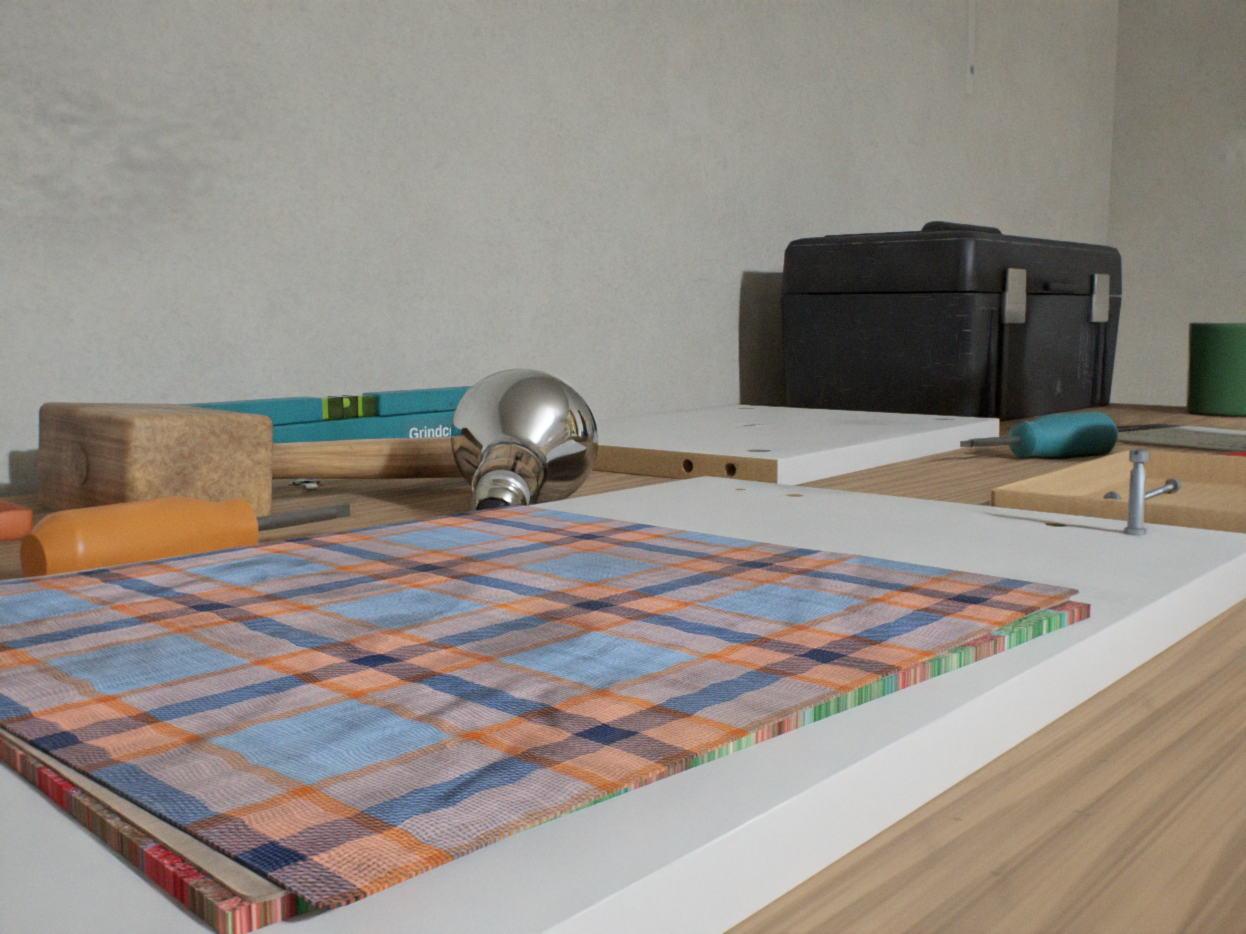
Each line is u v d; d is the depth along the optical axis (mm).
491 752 231
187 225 814
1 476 737
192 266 820
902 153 1529
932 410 1140
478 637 313
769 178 1316
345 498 707
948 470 829
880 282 1157
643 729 244
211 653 298
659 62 1164
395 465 706
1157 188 2020
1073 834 252
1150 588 394
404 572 391
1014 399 1201
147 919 180
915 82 1539
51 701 261
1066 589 364
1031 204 1834
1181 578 409
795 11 1328
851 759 244
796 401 1236
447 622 328
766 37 1291
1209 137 1961
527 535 456
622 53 1124
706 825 213
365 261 926
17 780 234
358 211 917
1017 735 302
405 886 190
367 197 922
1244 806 266
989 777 282
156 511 485
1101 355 1350
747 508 556
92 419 582
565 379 1101
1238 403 1239
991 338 1136
